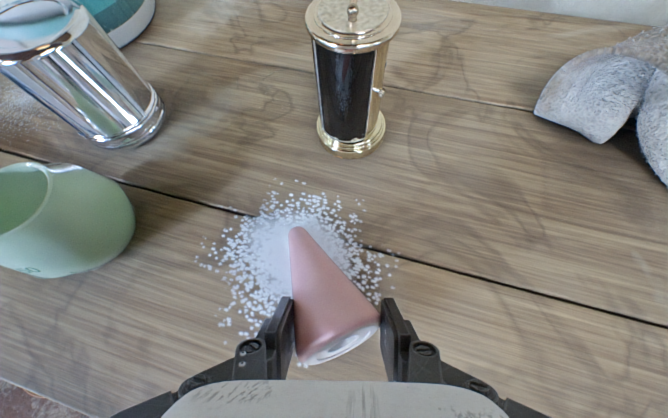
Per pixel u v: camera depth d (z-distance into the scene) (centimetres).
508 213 19.9
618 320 16.8
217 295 18.2
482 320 17.0
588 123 20.3
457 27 28.5
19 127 24.9
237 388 8.0
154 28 30.2
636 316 16.9
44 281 19.0
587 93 20.3
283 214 20.4
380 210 20.3
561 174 21.0
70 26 16.2
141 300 18.2
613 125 19.8
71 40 16.1
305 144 23.0
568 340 16.4
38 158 23.4
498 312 17.2
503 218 19.7
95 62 17.7
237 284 18.4
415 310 17.4
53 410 78.6
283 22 29.8
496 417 7.0
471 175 21.3
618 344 16.2
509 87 24.8
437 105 24.3
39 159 23.5
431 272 18.3
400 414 6.9
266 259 19.0
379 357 16.4
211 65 27.4
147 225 20.5
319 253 16.7
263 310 17.7
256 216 20.5
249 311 17.7
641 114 18.8
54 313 18.1
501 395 15.4
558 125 22.9
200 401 7.5
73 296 18.5
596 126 20.1
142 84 21.7
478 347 16.4
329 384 8.1
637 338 16.3
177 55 28.2
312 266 15.7
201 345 17.0
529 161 21.6
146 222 20.6
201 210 20.8
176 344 17.1
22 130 24.7
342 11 14.1
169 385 16.2
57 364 16.8
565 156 21.7
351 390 7.9
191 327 17.4
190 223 20.4
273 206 20.7
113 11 26.2
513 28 28.1
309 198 20.9
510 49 26.9
